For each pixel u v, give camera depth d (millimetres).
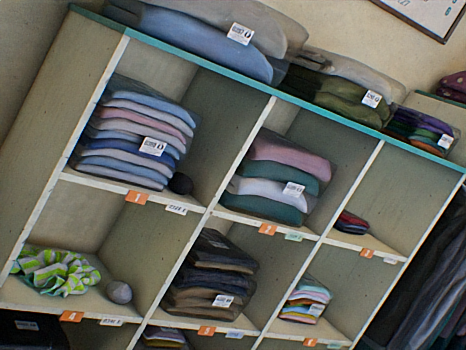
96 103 1368
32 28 1626
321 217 1901
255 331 1932
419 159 2212
